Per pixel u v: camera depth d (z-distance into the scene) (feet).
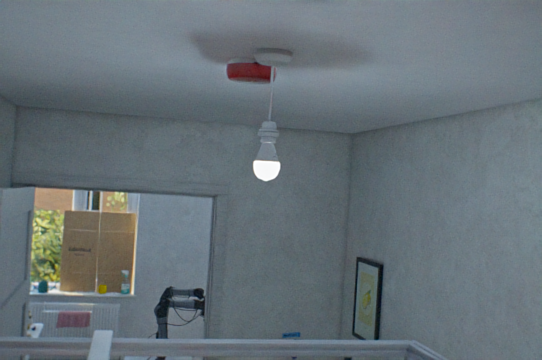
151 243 23.905
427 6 3.456
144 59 5.489
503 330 6.612
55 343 4.126
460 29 3.885
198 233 24.332
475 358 7.083
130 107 9.264
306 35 4.287
